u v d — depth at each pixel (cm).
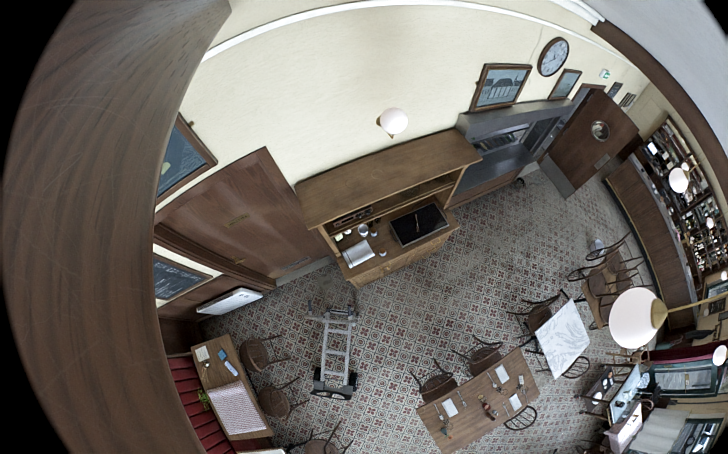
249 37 47.0
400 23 67.4
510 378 171.3
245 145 88.3
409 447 197.0
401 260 235.8
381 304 272.7
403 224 205.4
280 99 78.3
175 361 156.1
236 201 128.7
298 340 251.1
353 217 160.3
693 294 146.5
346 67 79.2
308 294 274.7
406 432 206.7
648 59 48.5
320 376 216.5
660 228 237.8
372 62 81.9
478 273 289.0
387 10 60.0
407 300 275.1
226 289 207.4
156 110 8.6
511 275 287.7
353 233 206.5
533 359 239.9
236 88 62.5
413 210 213.1
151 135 8.2
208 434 129.2
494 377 172.9
